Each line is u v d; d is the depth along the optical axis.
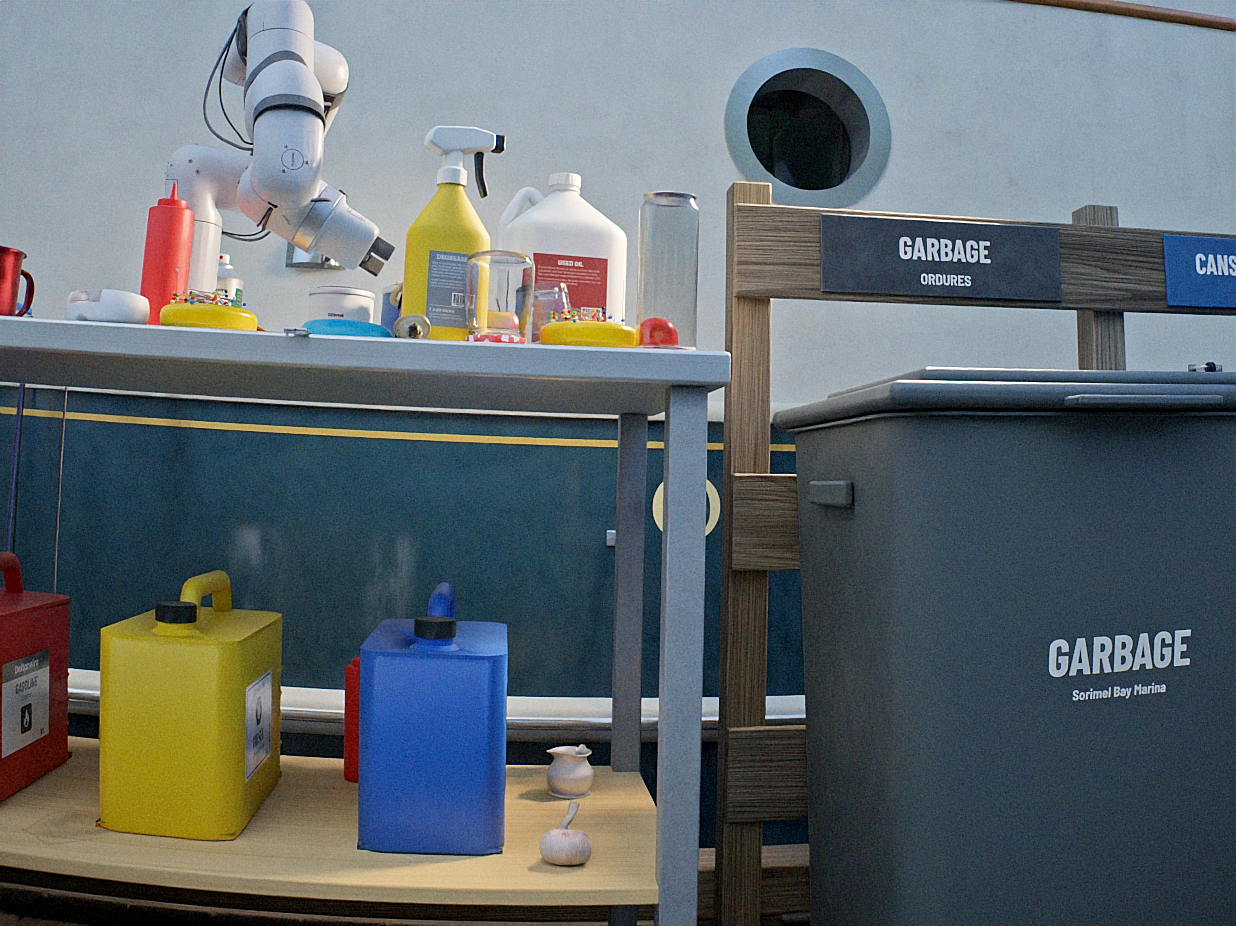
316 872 1.045
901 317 2.222
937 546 1.120
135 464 1.953
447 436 2.049
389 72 2.168
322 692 1.913
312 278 2.070
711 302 2.172
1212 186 2.392
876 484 1.206
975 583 1.115
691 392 1.164
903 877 1.086
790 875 1.630
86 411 1.957
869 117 2.290
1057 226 1.766
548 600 2.019
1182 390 1.157
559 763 1.409
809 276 1.688
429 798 1.145
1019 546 1.127
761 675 1.582
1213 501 1.167
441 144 1.249
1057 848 1.083
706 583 2.066
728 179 2.226
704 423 1.160
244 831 1.151
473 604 1.997
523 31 2.224
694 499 1.143
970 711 1.093
